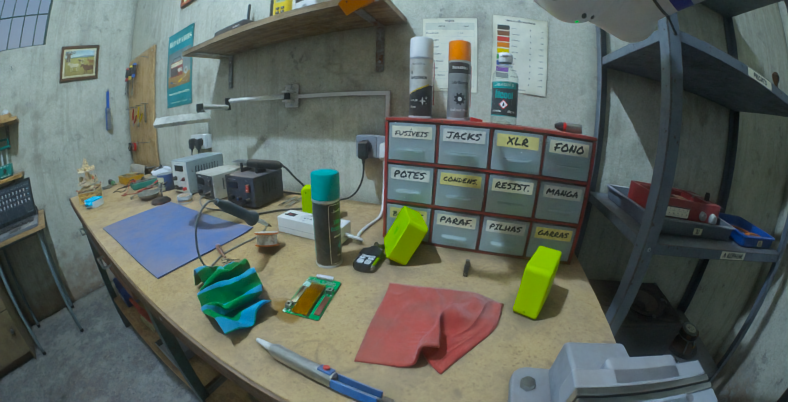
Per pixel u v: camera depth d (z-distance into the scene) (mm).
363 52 746
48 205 866
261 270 470
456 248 570
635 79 479
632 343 397
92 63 1022
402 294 421
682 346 366
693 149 434
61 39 715
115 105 1302
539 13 540
